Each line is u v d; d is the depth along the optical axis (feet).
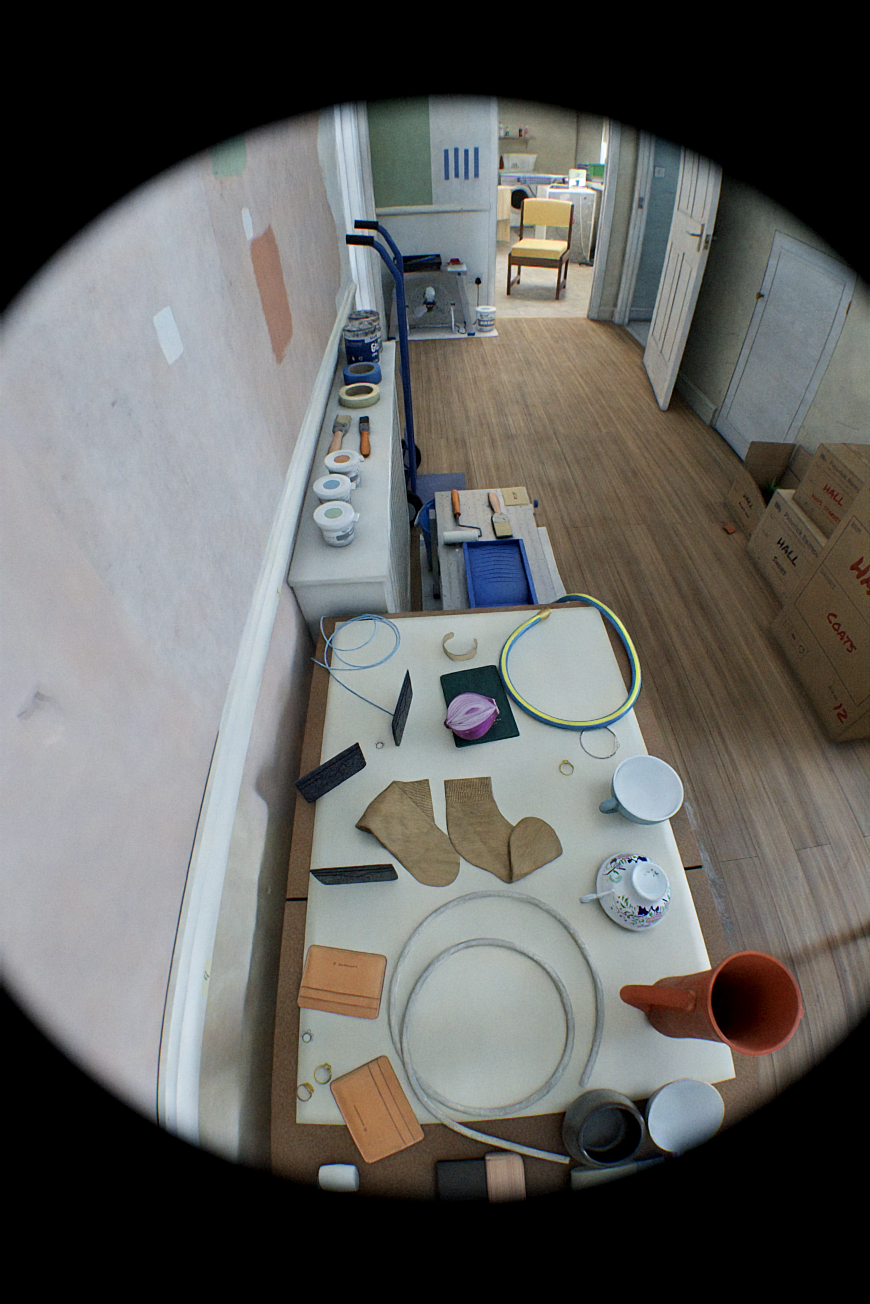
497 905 1.981
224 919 1.716
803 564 5.734
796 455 6.885
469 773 2.353
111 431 1.233
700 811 4.584
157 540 1.473
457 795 2.278
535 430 9.222
